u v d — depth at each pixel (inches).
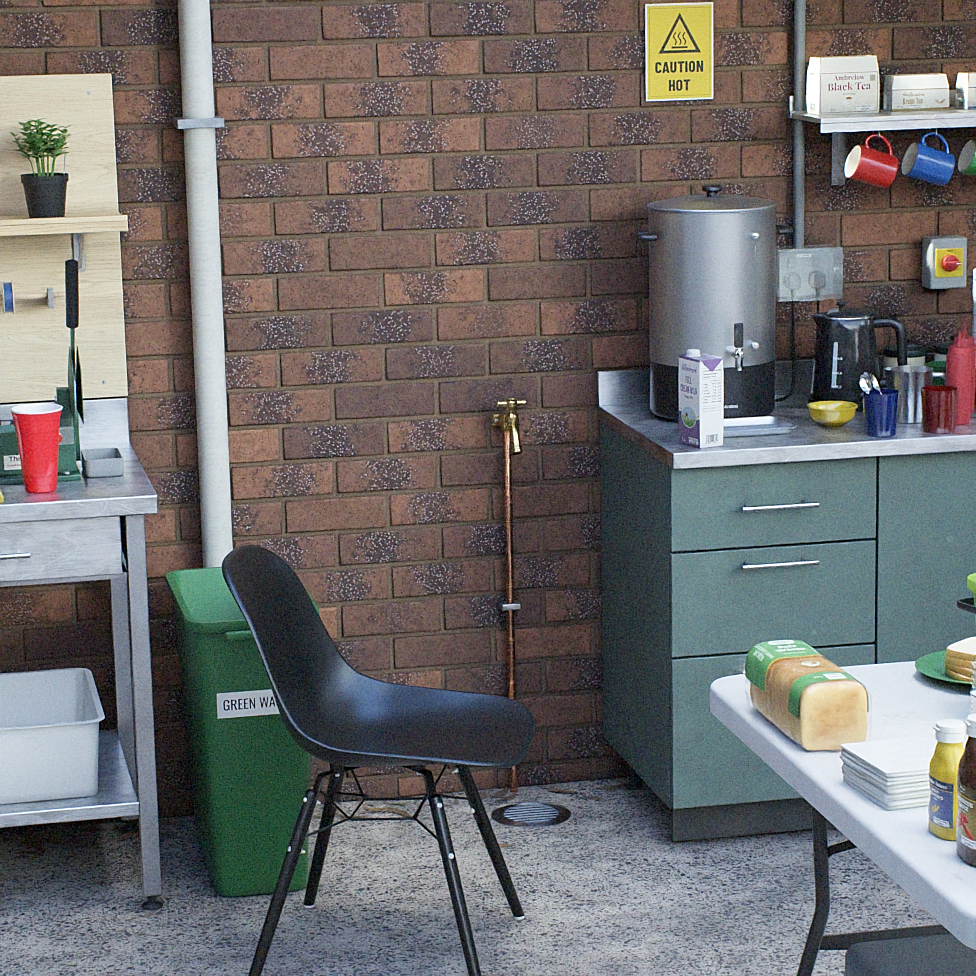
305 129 236.98
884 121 238.78
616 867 231.53
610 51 241.29
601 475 248.42
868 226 249.68
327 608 246.25
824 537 230.14
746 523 228.40
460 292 242.90
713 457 224.92
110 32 231.85
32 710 237.02
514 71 239.85
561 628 251.34
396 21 236.79
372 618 247.25
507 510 246.33
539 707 252.43
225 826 224.45
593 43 240.82
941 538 232.43
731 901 222.96
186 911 223.39
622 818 244.16
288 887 206.45
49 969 211.62
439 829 204.38
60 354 235.60
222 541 239.52
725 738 231.96
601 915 220.41
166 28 232.80
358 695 217.32
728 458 225.22
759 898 223.52
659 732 234.66
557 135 241.82
